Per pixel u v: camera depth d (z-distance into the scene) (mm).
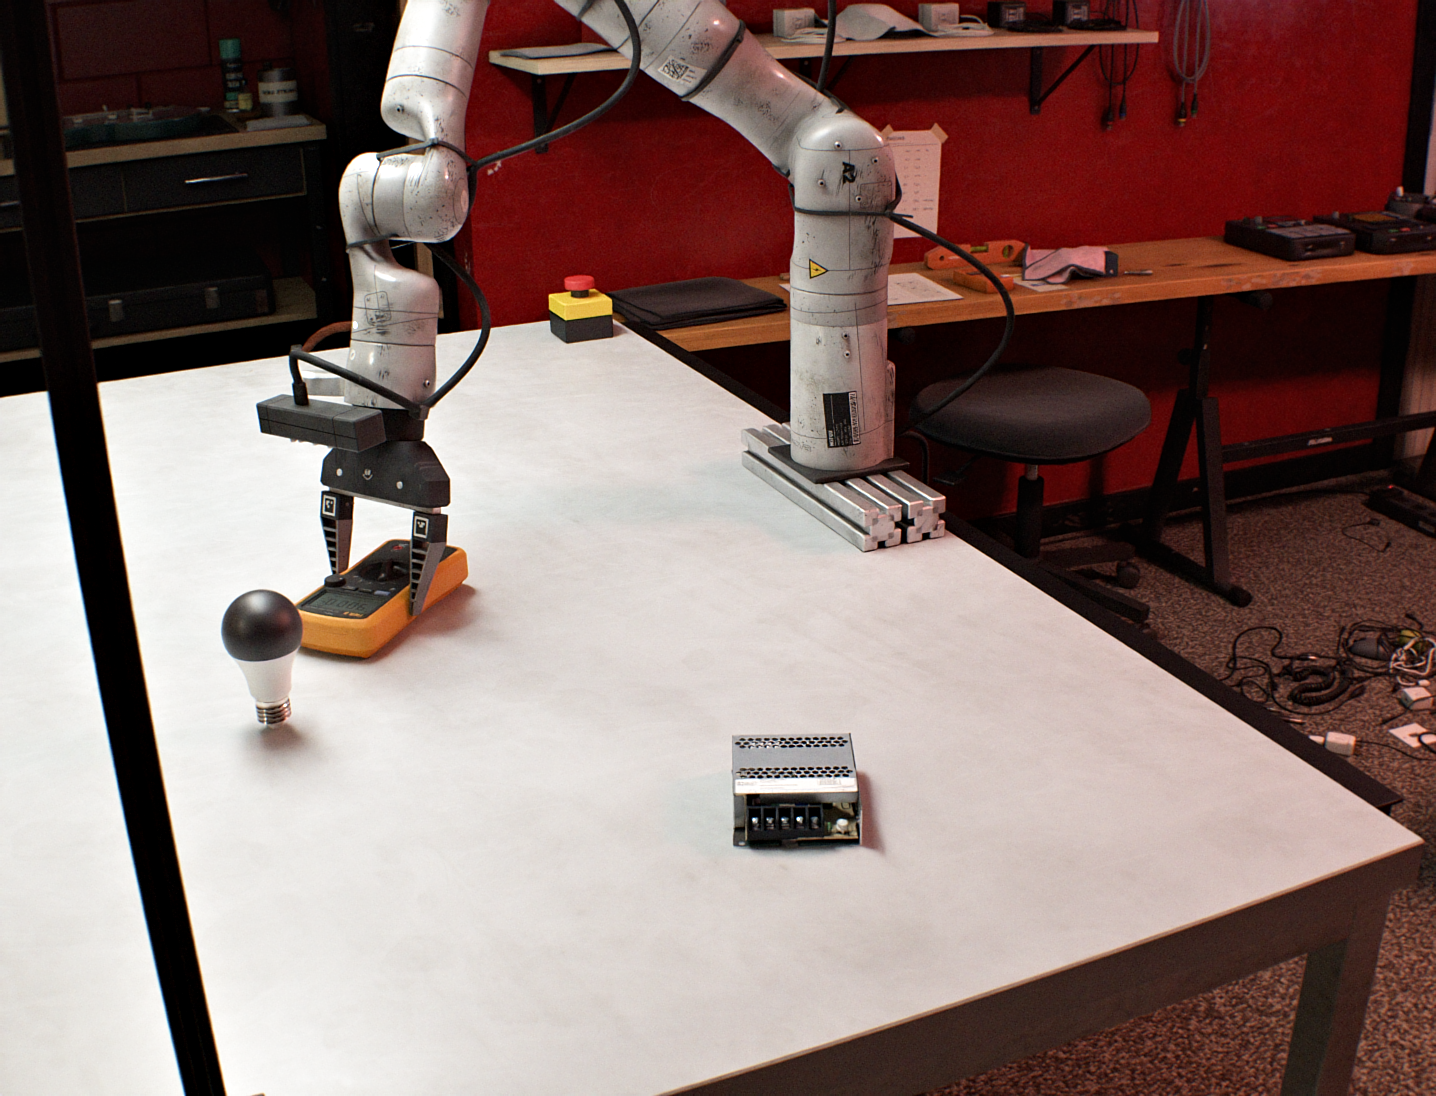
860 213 1446
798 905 969
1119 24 3045
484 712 1207
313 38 4013
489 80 2818
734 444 1765
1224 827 1031
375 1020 874
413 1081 827
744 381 3231
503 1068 836
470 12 1307
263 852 1033
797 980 901
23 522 1600
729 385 1981
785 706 1206
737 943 935
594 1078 828
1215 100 3456
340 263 4132
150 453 1792
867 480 1544
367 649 1281
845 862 1011
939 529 1500
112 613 651
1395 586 3368
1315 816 1038
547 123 2828
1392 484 3944
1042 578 1419
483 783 1111
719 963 918
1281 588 3376
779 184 3112
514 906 974
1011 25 3015
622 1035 860
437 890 991
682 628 1336
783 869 1006
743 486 1643
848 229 1456
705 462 1713
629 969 914
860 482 1530
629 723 1187
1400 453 4077
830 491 1516
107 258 4309
